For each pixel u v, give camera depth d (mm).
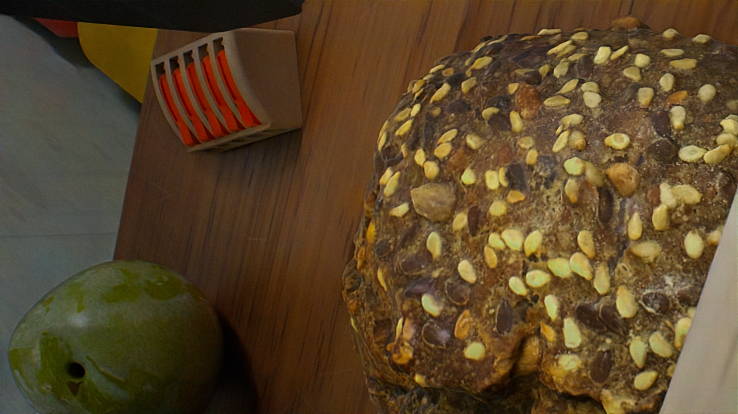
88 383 291
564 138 208
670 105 205
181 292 307
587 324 198
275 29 316
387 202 228
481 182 215
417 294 215
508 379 204
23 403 550
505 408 210
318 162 304
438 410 217
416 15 284
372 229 229
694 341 84
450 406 215
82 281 302
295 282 308
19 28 1053
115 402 292
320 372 301
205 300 314
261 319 316
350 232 296
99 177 814
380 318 229
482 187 214
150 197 350
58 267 681
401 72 286
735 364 81
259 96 300
